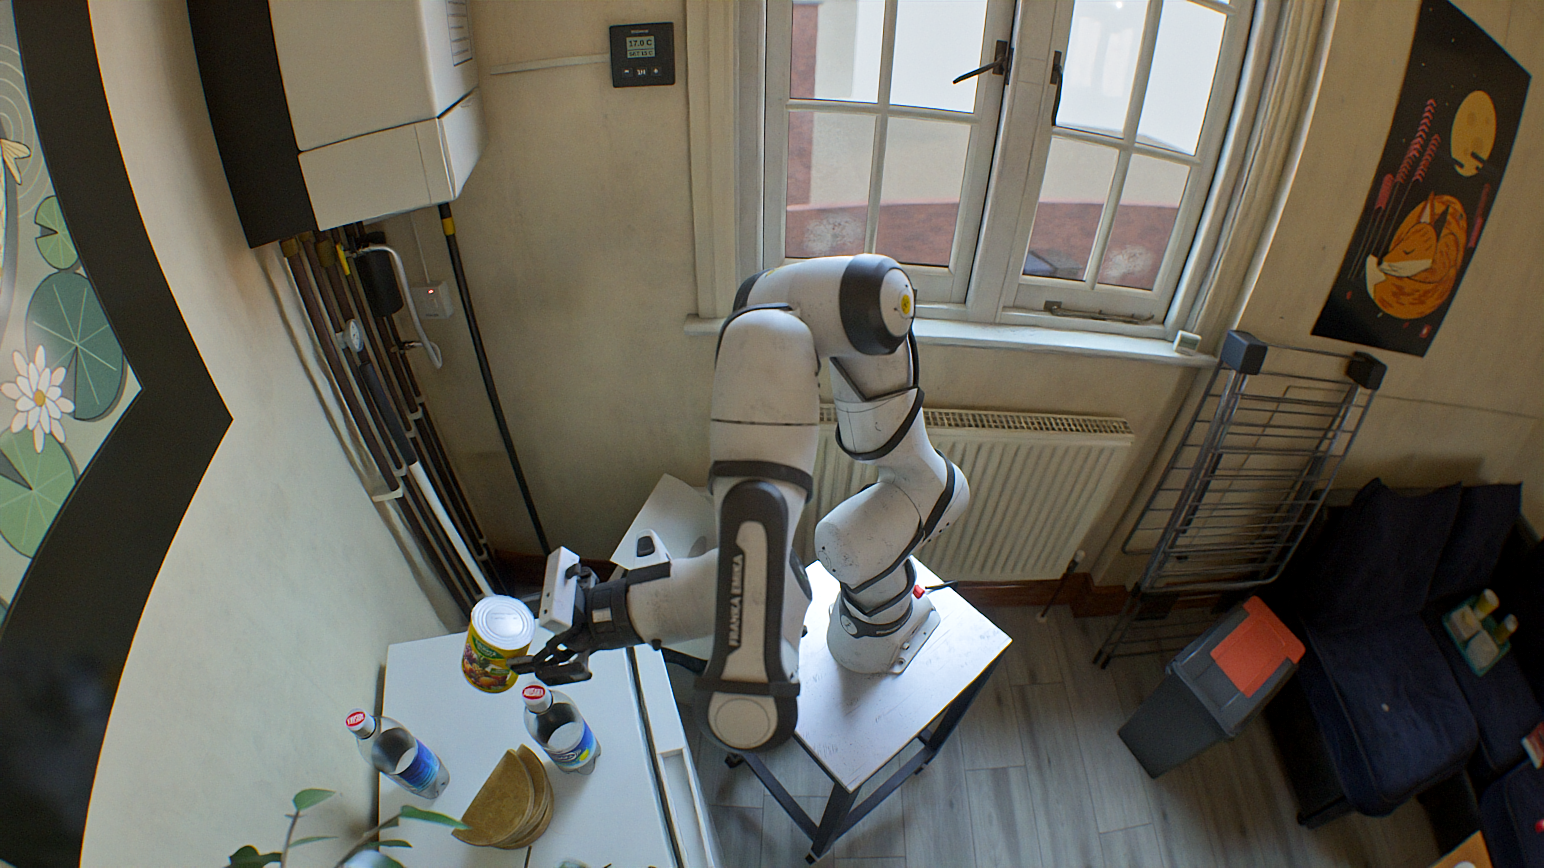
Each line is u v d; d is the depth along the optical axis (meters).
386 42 0.544
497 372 1.374
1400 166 0.808
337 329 0.826
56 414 0.259
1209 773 1.374
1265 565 1.477
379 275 0.951
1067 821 1.329
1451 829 0.863
